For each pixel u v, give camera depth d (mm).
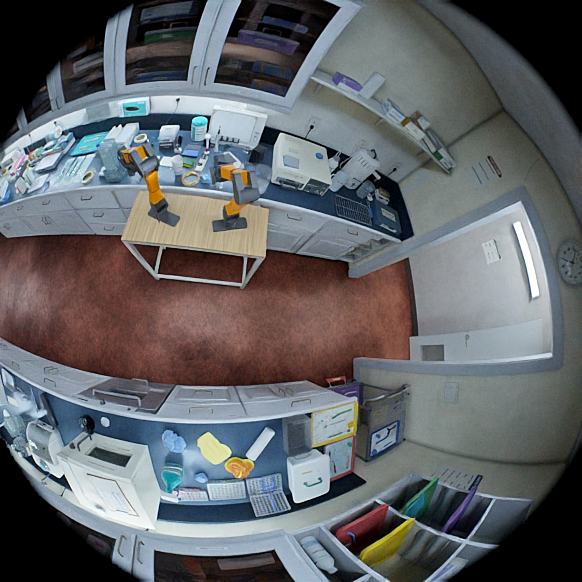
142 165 506
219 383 1563
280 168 1061
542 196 410
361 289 2449
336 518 398
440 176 1205
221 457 714
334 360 2074
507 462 364
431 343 2283
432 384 1216
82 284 1160
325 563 178
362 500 668
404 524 252
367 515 359
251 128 1045
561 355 295
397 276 2838
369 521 359
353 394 1773
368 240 1809
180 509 479
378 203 1560
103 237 1327
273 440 858
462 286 2019
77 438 337
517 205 645
